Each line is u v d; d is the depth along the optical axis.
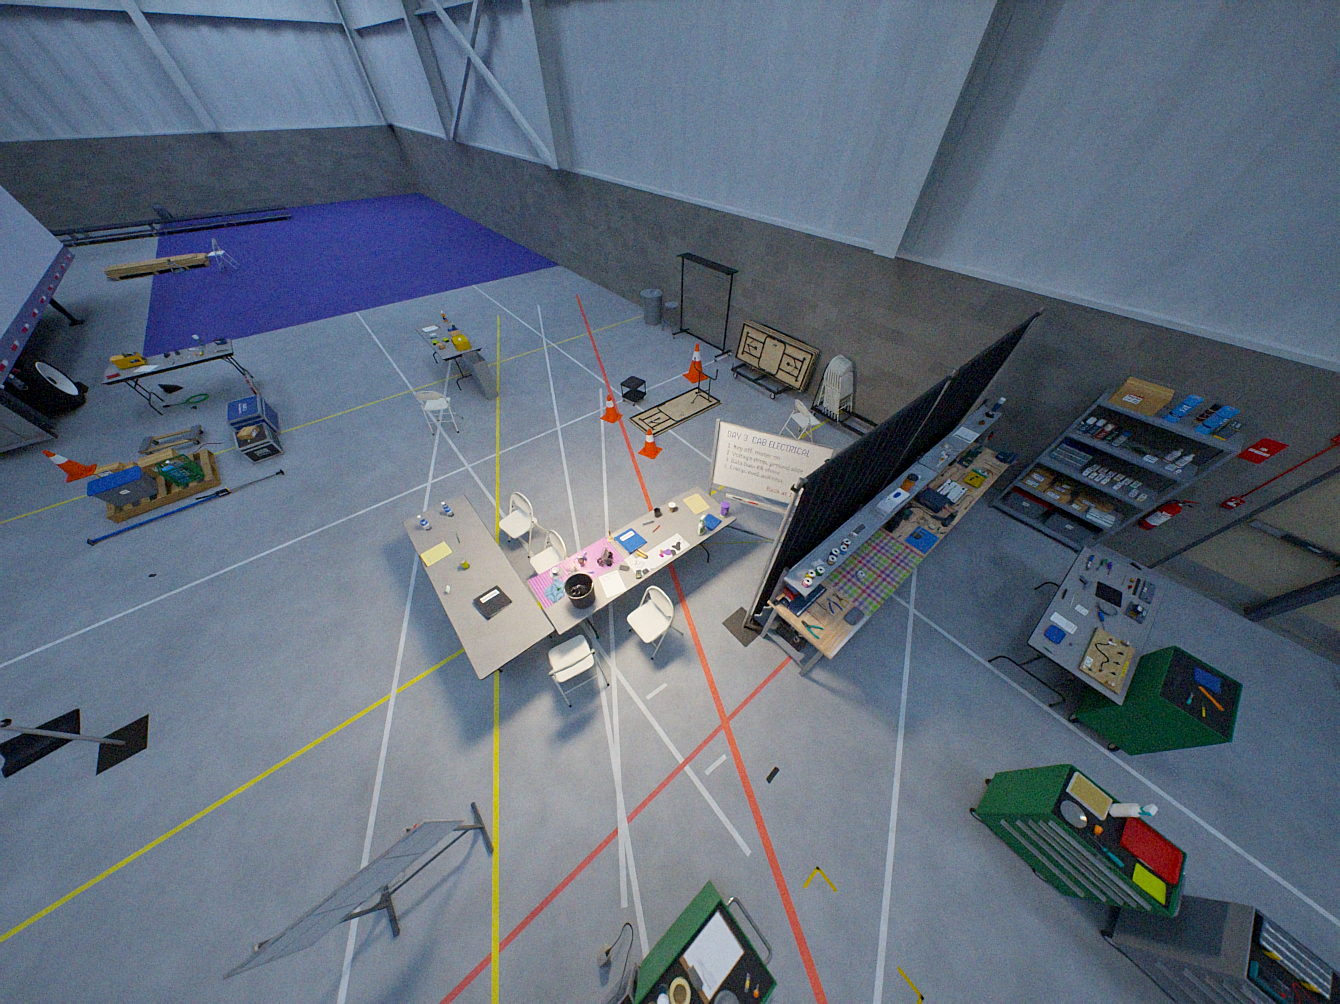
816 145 5.479
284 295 10.701
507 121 10.966
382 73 16.147
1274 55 2.908
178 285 11.133
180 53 13.951
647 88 7.112
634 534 4.267
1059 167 3.960
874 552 4.006
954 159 4.517
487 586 3.843
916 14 4.163
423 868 2.831
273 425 6.503
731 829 3.182
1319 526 3.833
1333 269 3.141
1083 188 3.885
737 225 6.955
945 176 4.648
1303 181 3.065
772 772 3.446
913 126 4.640
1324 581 3.955
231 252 13.192
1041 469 5.057
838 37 4.726
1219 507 4.191
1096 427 4.379
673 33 6.256
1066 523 5.016
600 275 11.100
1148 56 3.279
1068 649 3.456
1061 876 2.698
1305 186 3.069
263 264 12.400
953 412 4.559
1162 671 3.151
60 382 7.014
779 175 6.104
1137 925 2.615
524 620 3.606
